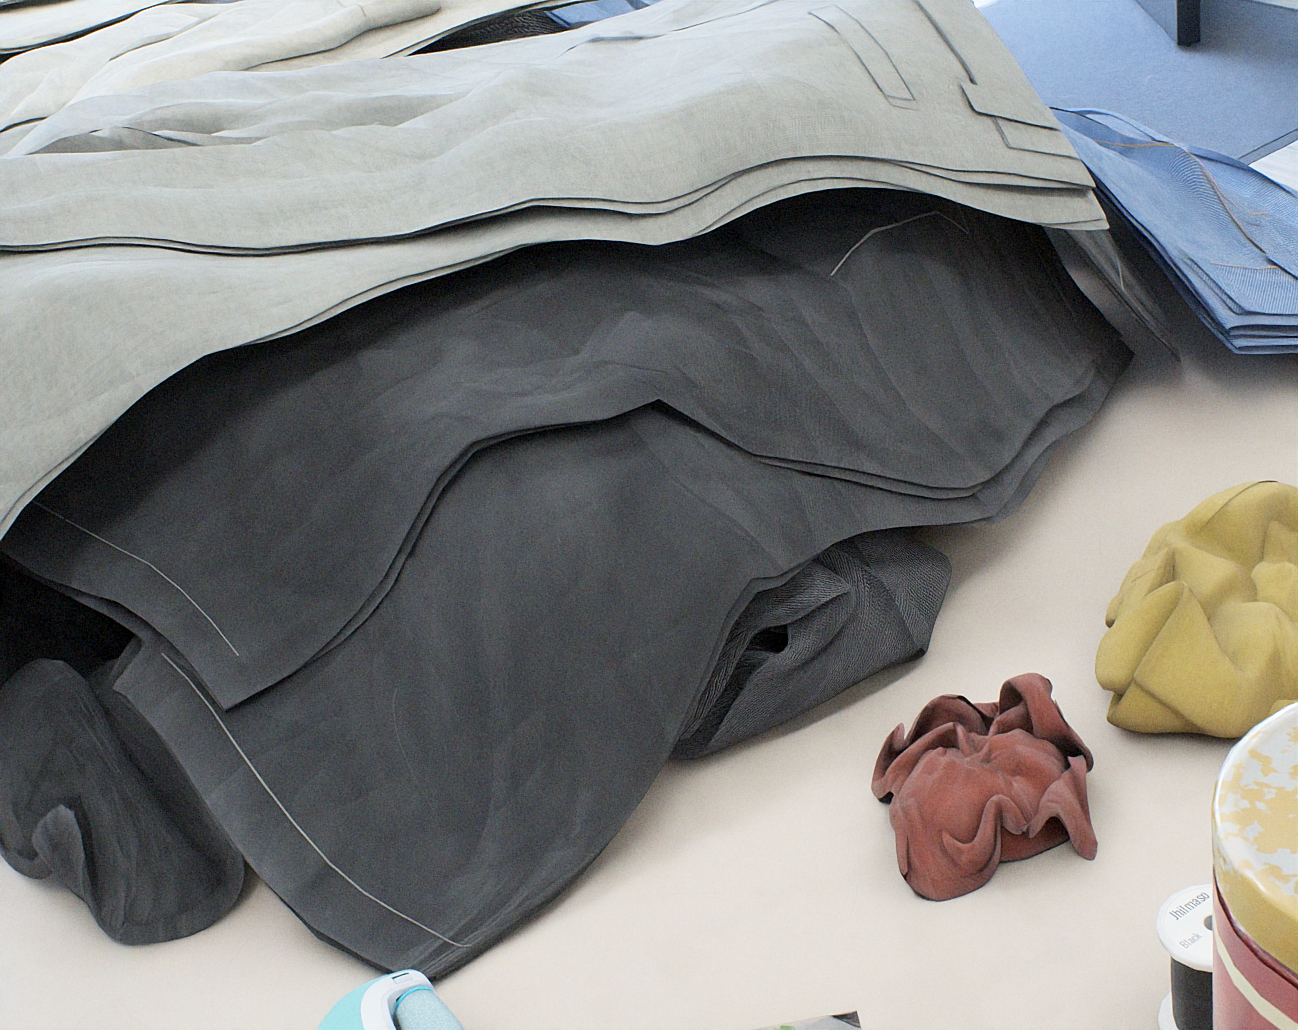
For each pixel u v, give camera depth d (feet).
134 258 2.415
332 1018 2.071
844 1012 2.072
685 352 2.460
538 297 2.481
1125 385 3.069
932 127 2.589
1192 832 2.211
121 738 2.447
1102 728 2.388
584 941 2.227
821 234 2.667
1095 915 2.129
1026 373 2.788
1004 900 2.171
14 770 2.418
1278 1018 1.211
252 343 2.360
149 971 2.306
